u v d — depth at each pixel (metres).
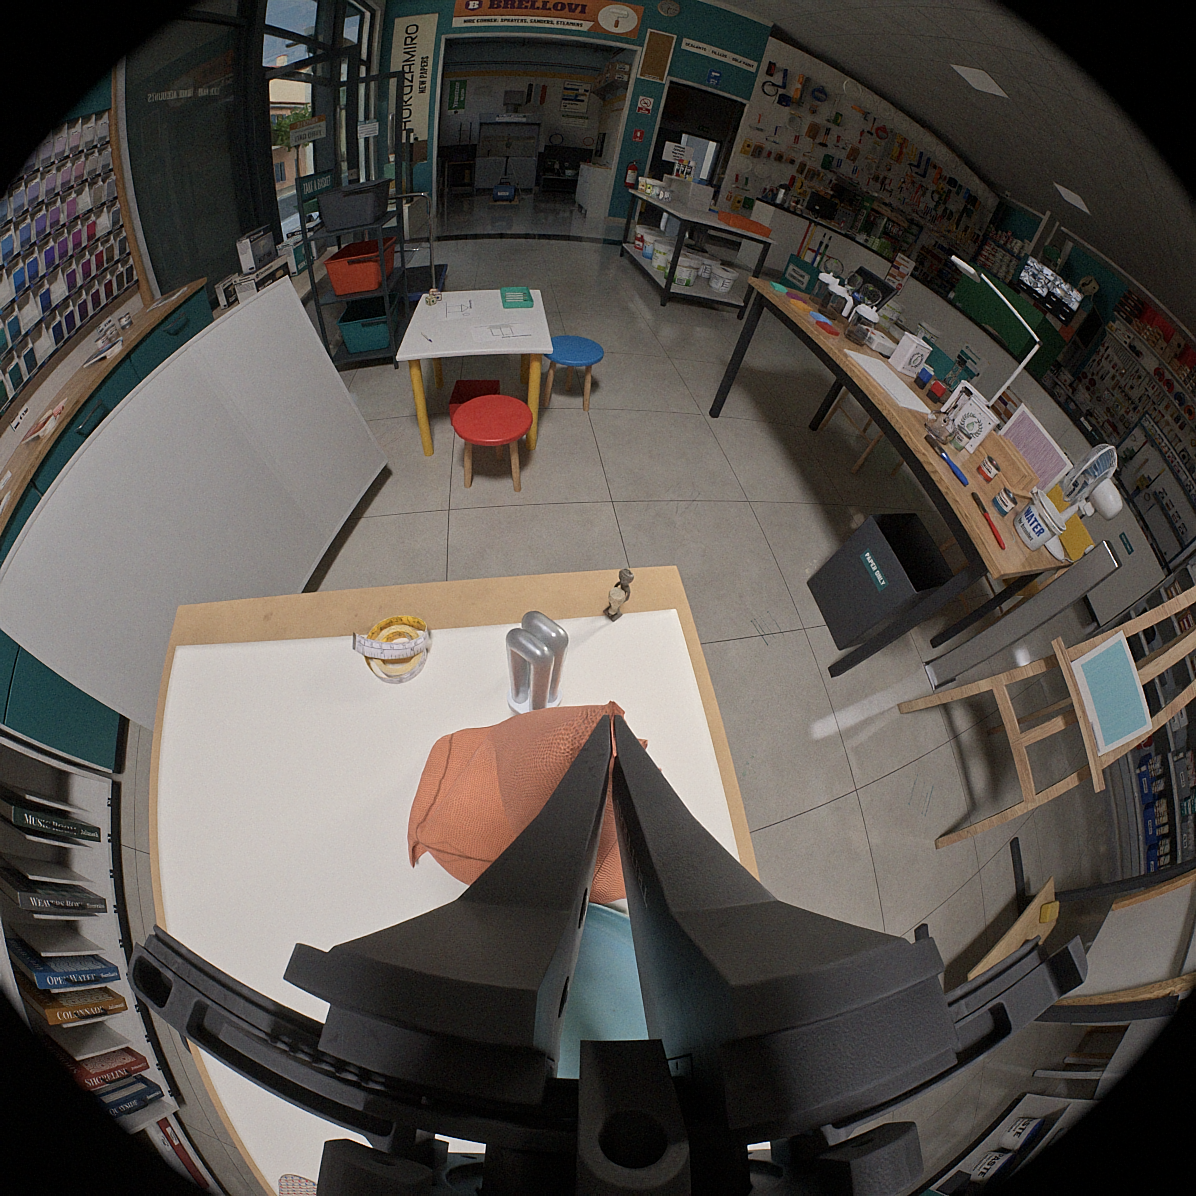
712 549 1.504
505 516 1.438
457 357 1.957
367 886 0.234
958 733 1.251
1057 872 0.890
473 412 1.277
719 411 1.932
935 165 2.979
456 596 0.372
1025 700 1.395
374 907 0.226
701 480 1.693
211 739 0.256
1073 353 3.390
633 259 3.150
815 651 1.348
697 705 0.353
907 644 1.435
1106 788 1.146
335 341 1.984
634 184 4.132
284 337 0.815
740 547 1.533
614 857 0.246
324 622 0.336
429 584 0.373
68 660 0.361
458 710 0.320
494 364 1.952
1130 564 1.485
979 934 0.790
